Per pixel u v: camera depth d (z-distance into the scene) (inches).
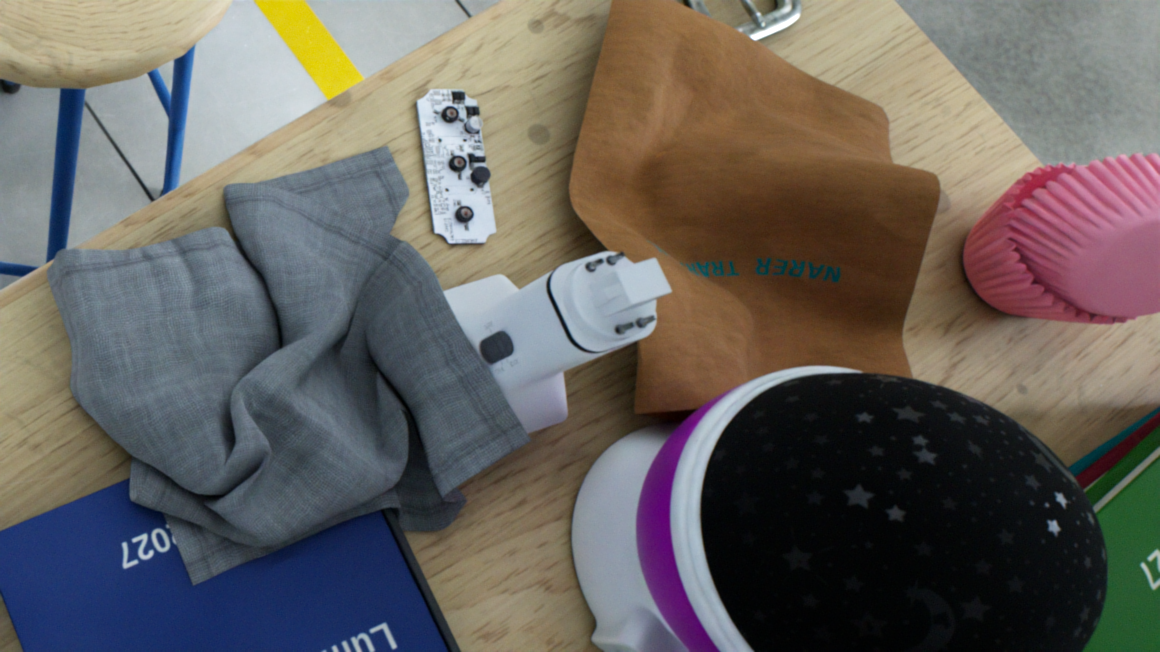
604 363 17.59
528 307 13.87
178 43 29.56
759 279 18.05
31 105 57.25
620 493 16.22
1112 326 18.39
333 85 58.78
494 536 16.69
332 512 15.29
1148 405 18.03
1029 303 17.25
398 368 16.01
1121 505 15.48
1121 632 14.97
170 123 46.56
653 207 18.22
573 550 16.59
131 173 56.58
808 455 12.60
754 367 17.60
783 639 12.65
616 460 16.64
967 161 19.08
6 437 16.60
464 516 16.74
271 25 59.57
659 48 18.15
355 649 15.46
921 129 19.20
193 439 15.28
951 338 18.13
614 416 17.35
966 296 18.36
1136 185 15.91
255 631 15.43
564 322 13.21
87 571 15.50
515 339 14.47
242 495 14.79
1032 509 11.55
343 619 15.56
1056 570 11.42
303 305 16.34
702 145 18.31
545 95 18.87
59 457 16.57
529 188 18.36
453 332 15.64
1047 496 11.66
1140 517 15.45
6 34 29.11
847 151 17.73
